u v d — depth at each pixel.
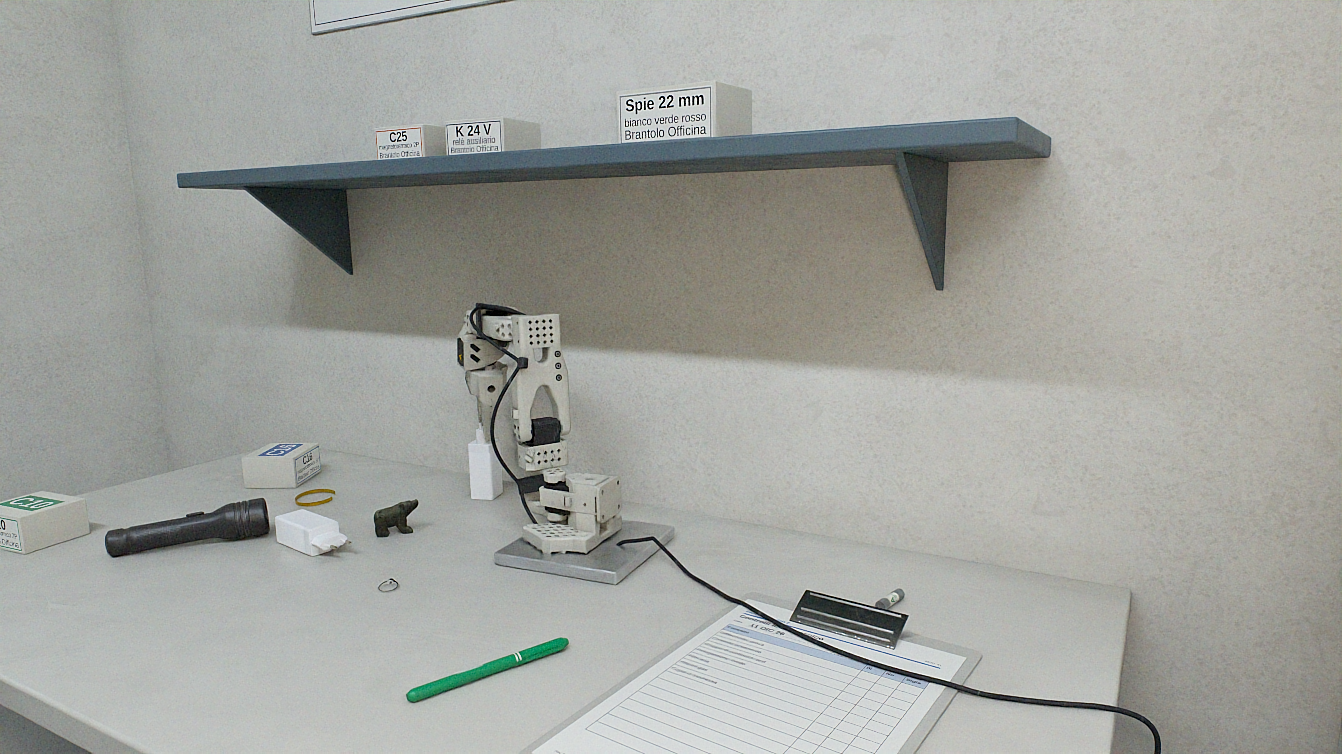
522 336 0.961
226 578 0.916
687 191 1.035
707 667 0.712
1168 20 0.770
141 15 1.506
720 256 1.027
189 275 1.560
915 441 0.946
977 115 0.861
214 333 1.551
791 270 0.986
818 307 0.977
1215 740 0.846
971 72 0.857
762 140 0.766
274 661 0.740
